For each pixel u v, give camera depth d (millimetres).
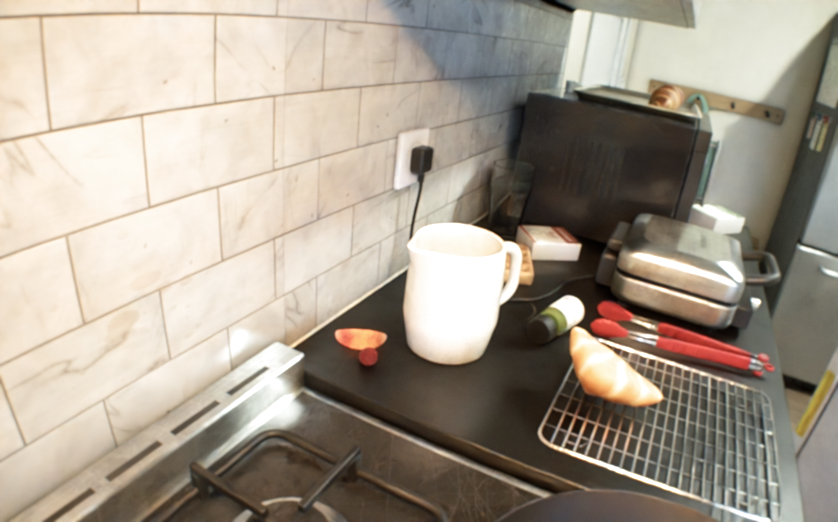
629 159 1016
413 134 772
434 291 621
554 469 524
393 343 700
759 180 2712
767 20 2406
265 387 552
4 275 311
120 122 364
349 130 641
